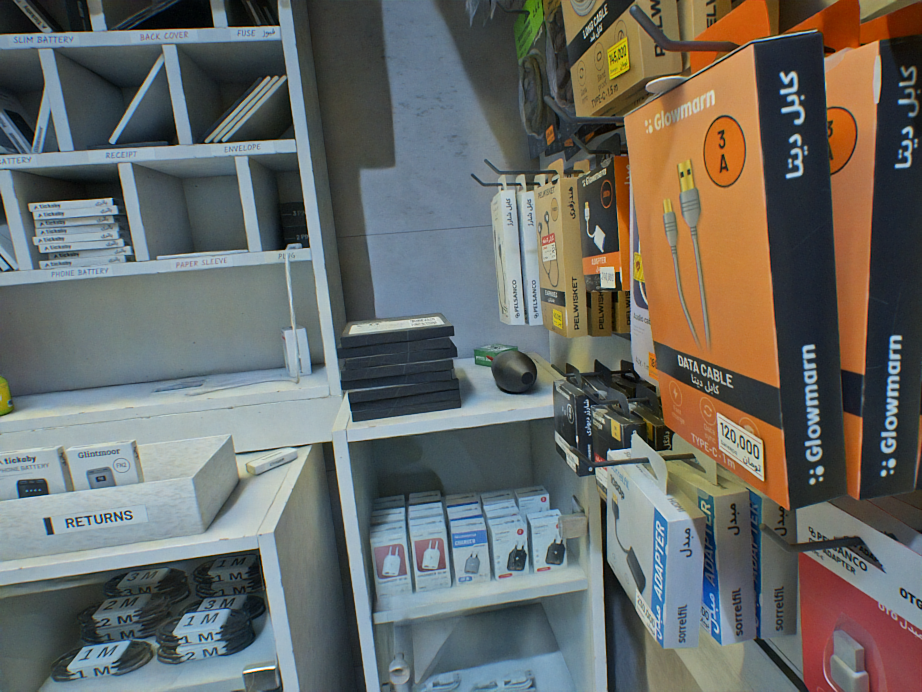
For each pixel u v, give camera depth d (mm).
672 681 627
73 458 490
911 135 157
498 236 598
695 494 303
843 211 170
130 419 682
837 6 176
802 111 151
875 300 164
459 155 835
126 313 804
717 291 187
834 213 173
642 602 318
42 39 597
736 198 166
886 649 221
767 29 166
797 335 163
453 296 873
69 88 626
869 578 224
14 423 664
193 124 647
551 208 494
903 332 167
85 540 497
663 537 283
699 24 266
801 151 153
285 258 671
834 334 165
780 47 146
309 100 696
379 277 851
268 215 723
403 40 795
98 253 654
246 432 705
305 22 736
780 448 171
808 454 171
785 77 148
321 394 711
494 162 844
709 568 297
